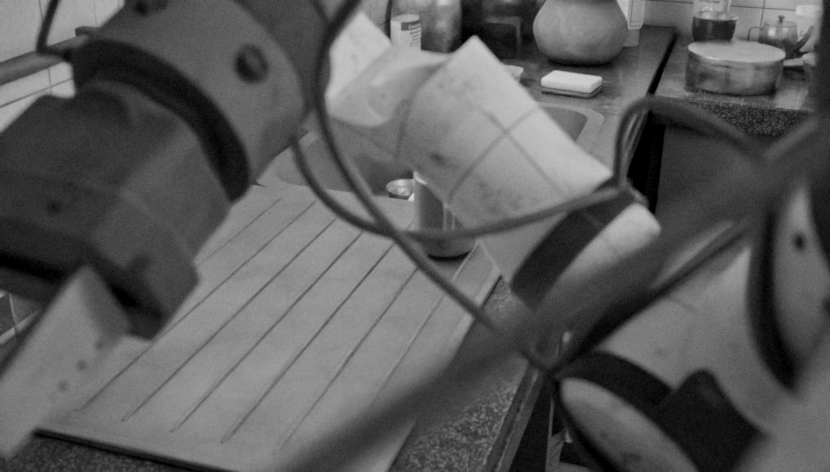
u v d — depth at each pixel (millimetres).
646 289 464
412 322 1085
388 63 514
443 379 107
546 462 1409
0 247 382
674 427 402
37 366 321
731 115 1961
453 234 427
